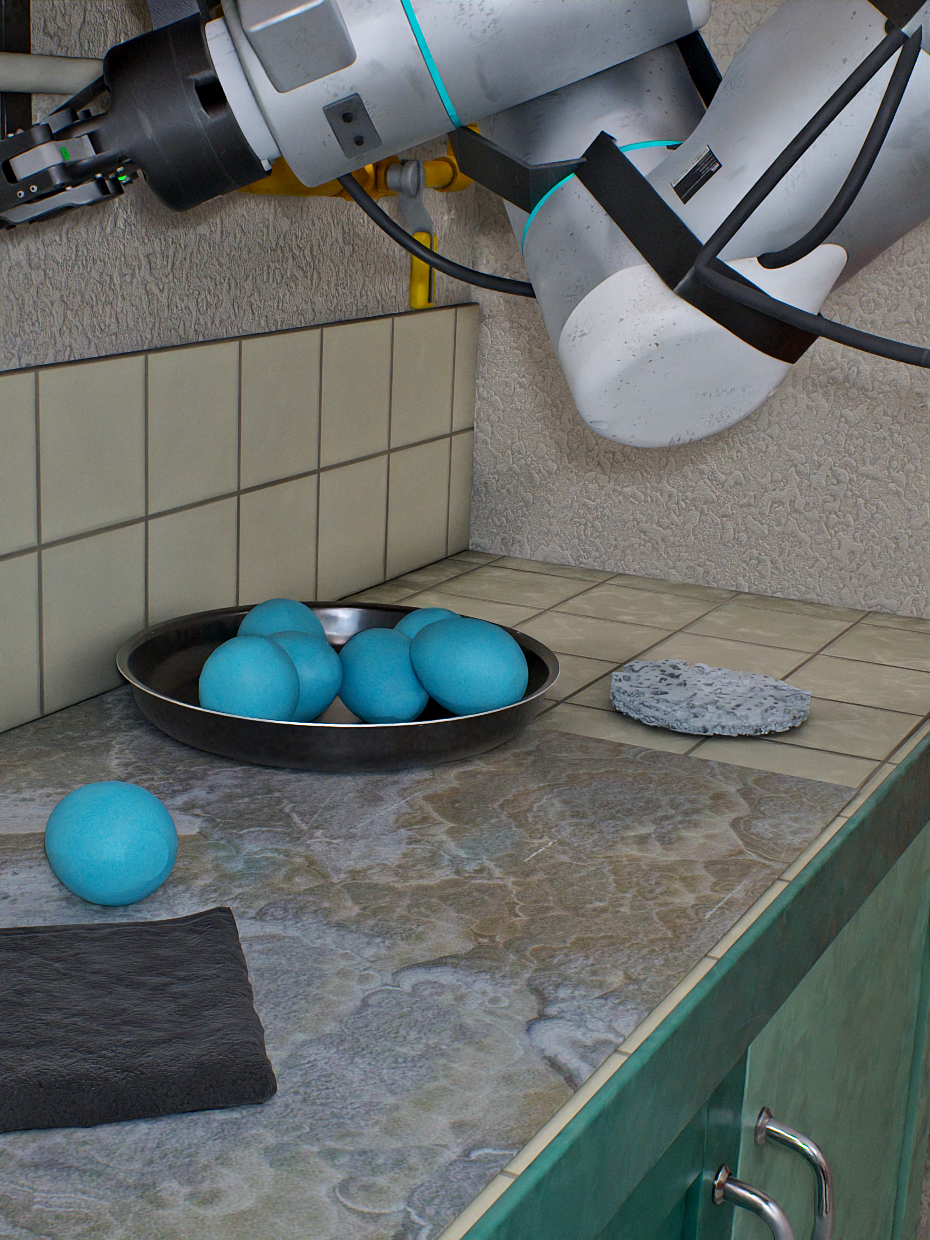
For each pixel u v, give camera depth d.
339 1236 0.654
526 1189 0.692
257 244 1.350
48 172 0.769
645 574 1.642
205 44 0.790
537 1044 0.796
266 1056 0.750
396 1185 0.687
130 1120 0.723
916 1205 1.537
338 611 1.340
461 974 0.858
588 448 1.641
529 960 0.875
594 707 1.265
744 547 1.596
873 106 0.721
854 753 1.194
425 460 1.607
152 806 0.899
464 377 1.648
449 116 0.805
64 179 0.771
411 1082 0.760
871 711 1.282
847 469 1.542
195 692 1.248
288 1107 0.737
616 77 0.826
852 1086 1.282
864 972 1.260
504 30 0.769
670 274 0.758
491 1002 0.832
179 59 0.789
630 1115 0.785
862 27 0.717
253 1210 0.667
